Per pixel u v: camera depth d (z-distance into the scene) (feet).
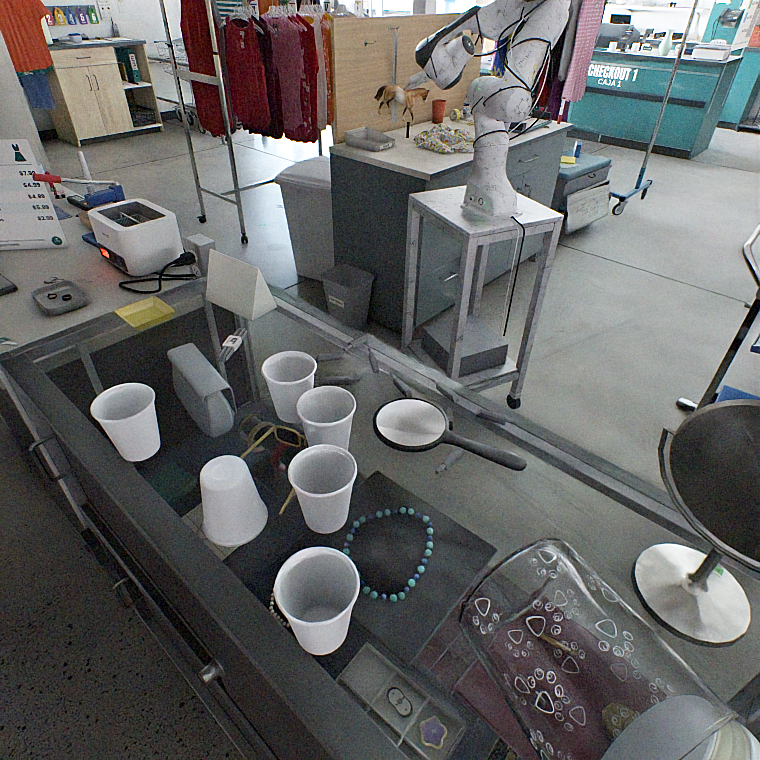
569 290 10.365
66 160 16.947
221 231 12.476
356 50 7.730
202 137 19.569
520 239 10.196
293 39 10.252
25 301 3.850
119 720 4.302
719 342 8.948
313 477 2.101
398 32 8.182
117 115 18.638
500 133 5.426
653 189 15.463
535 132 9.015
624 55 17.822
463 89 9.982
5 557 5.479
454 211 5.769
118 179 15.478
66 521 5.848
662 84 17.527
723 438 1.554
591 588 1.418
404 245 7.973
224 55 10.855
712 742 1.116
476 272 7.342
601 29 18.824
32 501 6.061
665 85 17.483
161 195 14.424
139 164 16.713
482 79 5.296
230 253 11.504
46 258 4.429
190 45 11.198
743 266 11.357
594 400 7.665
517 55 5.013
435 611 2.462
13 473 6.393
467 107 9.807
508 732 2.072
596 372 8.212
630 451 6.845
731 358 5.298
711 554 1.724
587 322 9.407
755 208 14.289
